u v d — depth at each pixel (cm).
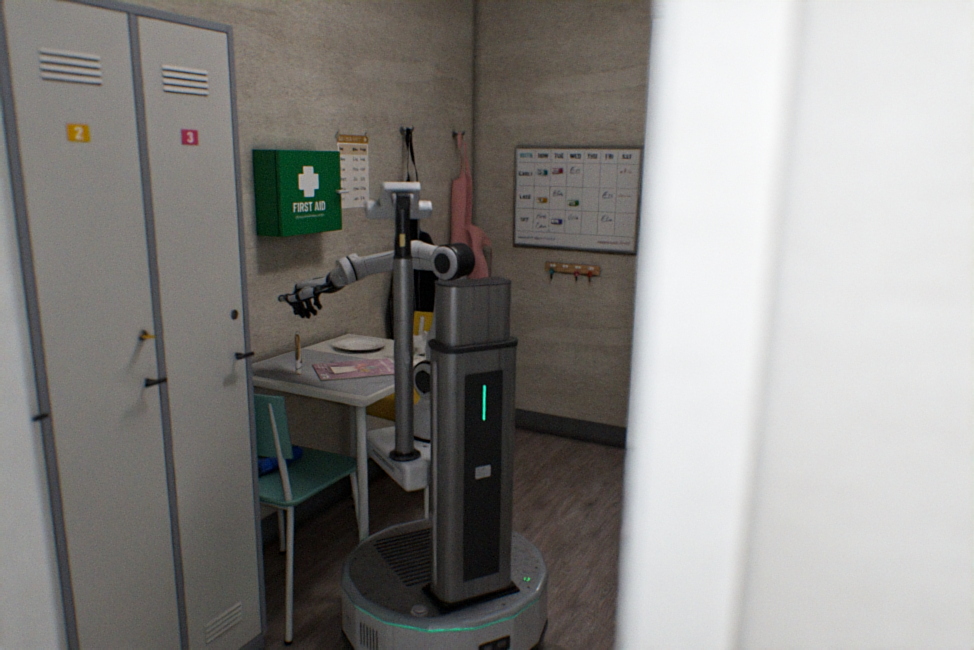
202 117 187.3
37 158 152.0
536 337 411.8
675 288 49.3
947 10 40.8
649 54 356.2
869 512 47.5
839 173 44.6
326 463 259.4
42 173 153.2
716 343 48.8
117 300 172.0
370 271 230.5
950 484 45.1
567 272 395.0
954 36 40.9
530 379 418.5
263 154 263.1
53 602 116.8
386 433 228.9
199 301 193.1
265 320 280.6
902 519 46.7
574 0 367.4
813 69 44.2
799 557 50.1
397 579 224.2
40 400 158.4
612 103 368.6
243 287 206.2
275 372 264.6
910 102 42.3
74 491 167.9
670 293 49.5
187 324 190.6
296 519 309.1
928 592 46.8
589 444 405.0
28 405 109.6
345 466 257.1
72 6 154.8
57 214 157.0
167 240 182.2
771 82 44.4
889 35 42.2
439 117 372.7
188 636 203.1
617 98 367.0
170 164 180.5
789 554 50.3
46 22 150.5
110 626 180.4
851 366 46.4
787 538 50.2
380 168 333.8
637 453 53.8
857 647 49.5
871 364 45.8
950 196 42.3
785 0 43.2
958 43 40.8
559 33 373.9
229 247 200.1
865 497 47.5
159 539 190.5
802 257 46.5
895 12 41.9
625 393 394.4
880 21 42.3
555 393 413.1
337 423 327.3
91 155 162.3
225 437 206.7
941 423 44.7
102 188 165.4
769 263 46.6
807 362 47.5
